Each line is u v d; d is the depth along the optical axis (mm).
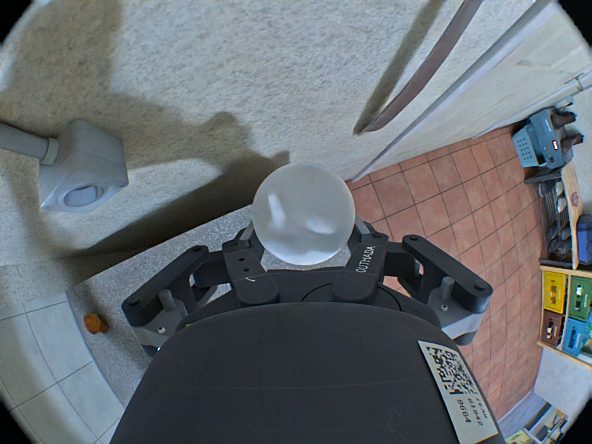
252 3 94
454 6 105
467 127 790
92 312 328
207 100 180
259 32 123
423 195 1220
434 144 989
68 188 113
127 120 147
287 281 85
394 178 1226
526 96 464
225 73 155
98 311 327
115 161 150
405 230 1218
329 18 125
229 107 207
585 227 608
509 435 1091
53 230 224
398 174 1226
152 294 75
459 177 1216
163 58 109
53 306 279
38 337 199
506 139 1210
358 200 1228
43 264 288
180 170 298
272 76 183
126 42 79
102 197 158
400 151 861
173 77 132
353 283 66
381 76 236
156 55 103
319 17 122
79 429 156
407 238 109
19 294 189
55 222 210
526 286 1179
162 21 80
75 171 104
